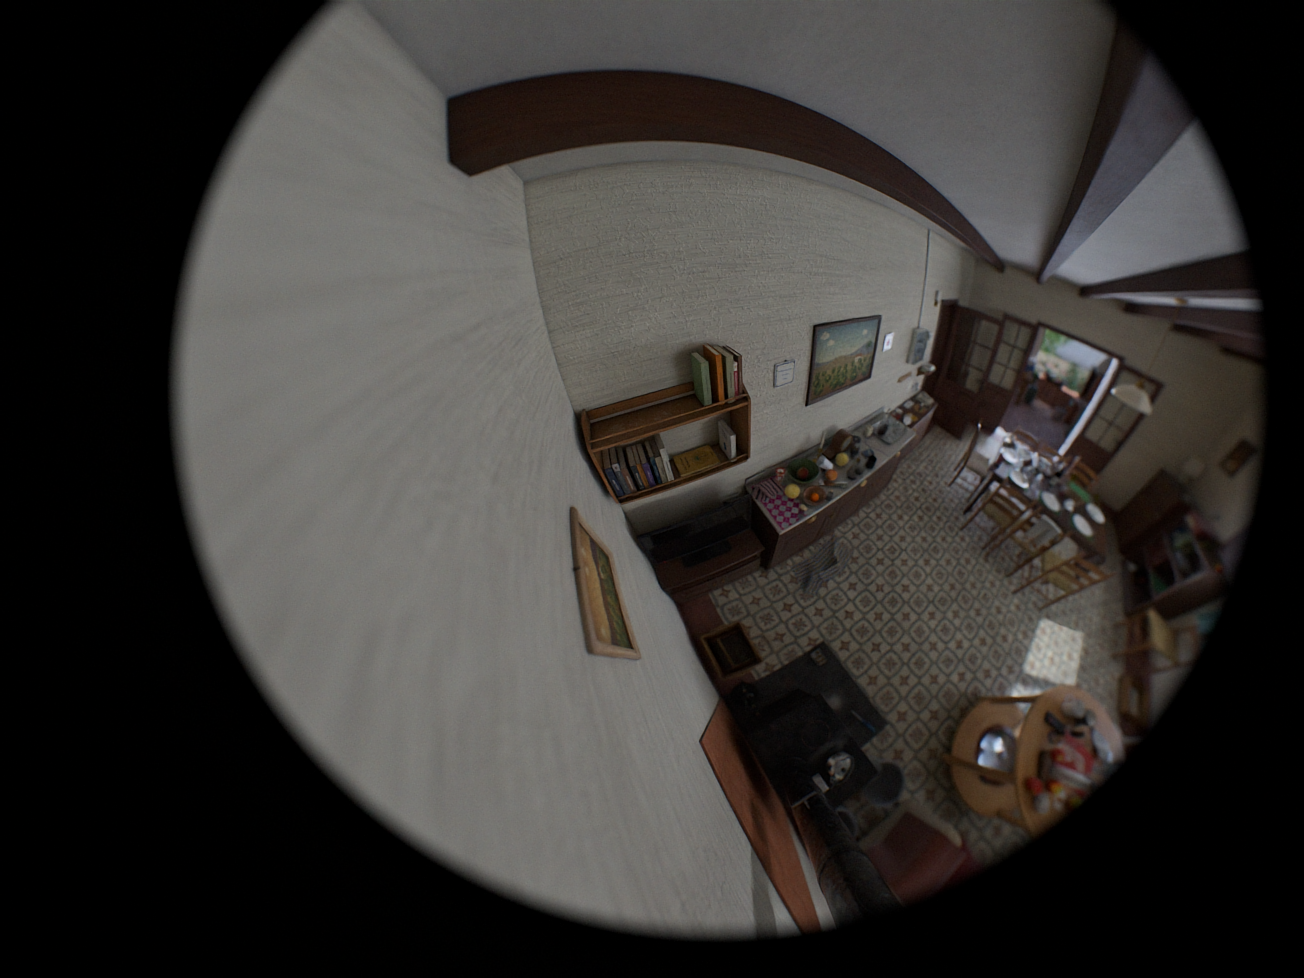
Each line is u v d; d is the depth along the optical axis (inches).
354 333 2.74
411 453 5.06
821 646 46.65
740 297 44.54
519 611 7.33
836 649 44.63
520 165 16.28
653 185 29.41
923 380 106.59
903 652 36.54
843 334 60.49
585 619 12.62
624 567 32.83
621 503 43.64
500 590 6.99
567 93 7.45
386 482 3.44
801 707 21.54
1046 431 90.55
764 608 62.01
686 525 52.35
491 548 8.08
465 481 8.23
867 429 79.20
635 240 32.70
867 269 55.09
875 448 75.11
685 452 54.01
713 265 39.74
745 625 57.22
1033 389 115.50
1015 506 43.24
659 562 56.22
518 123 7.21
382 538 2.51
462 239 9.74
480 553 7.07
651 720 9.49
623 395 43.21
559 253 28.50
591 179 25.14
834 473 65.22
